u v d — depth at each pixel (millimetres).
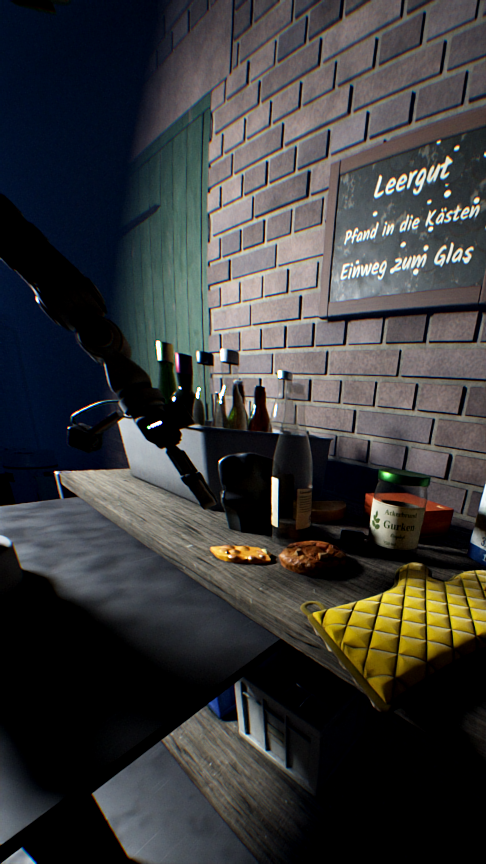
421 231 602
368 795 745
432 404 711
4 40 1571
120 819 694
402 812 718
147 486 673
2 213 212
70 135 1355
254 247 881
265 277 881
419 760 852
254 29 675
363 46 560
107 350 279
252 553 401
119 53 996
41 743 178
